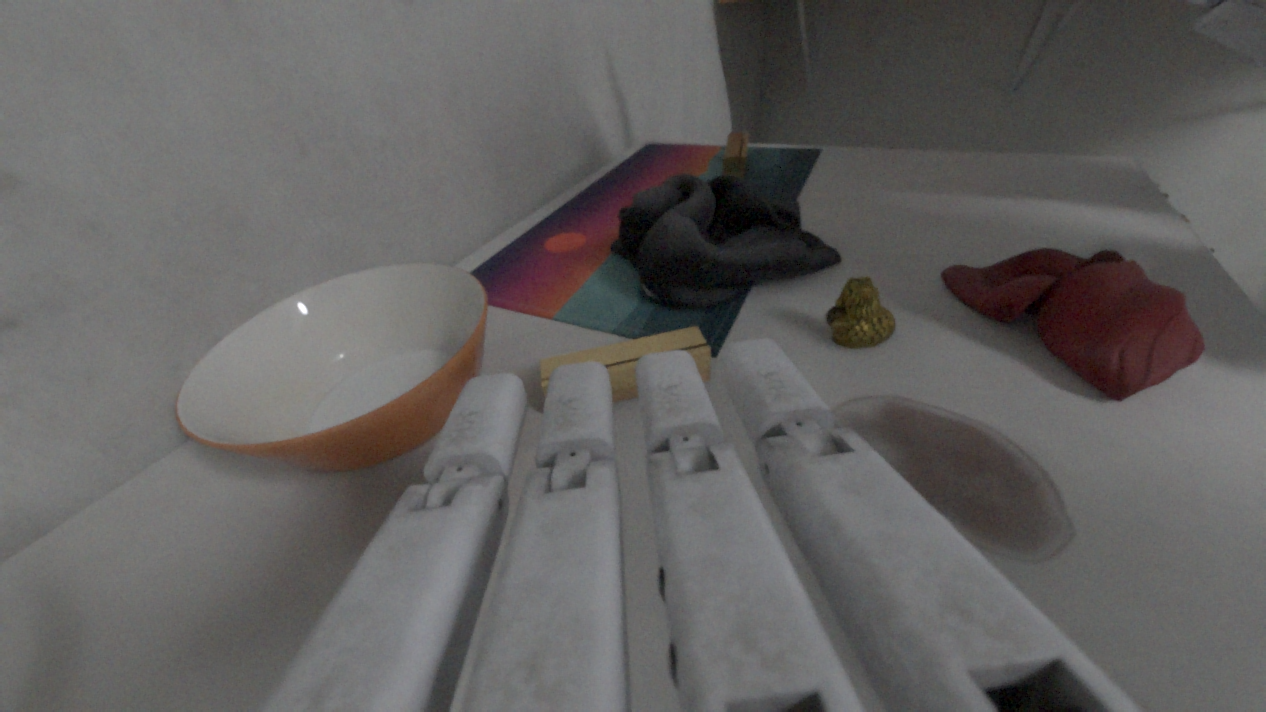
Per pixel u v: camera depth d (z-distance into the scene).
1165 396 0.228
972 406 0.236
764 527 0.053
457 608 0.052
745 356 0.093
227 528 0.226
